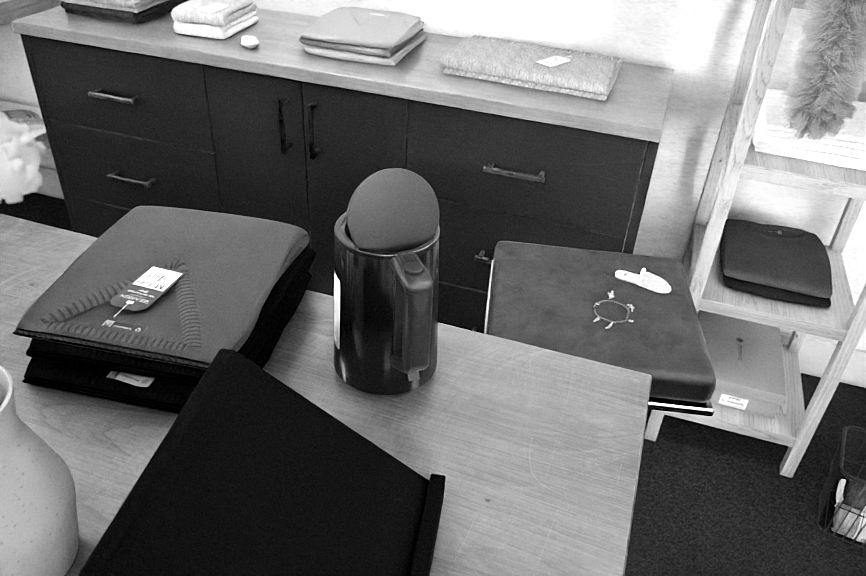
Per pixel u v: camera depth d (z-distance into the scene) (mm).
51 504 593
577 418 842
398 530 662
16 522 566
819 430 2117
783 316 1721
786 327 1732
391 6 2141
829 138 1553
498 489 751
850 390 2270
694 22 1899
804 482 1950
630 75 1889
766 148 1608
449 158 1828
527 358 927
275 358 902
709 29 1896
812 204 2049
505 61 1798
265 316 873
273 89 1887
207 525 545
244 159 2039
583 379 899
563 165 1738
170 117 2045
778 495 1909
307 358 905
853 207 1908
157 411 818
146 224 969
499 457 787
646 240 2275
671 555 1741
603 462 789
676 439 2059
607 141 1671
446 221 1931
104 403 824
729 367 1975
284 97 1889
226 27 1967
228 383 640
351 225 752
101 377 811
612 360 1119
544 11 2007
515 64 1783
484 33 2094
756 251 1846
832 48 1285
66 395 831
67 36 1987
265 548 565
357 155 1911
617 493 754
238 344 791
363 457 689
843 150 1550
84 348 799
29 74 2736
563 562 683
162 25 2052
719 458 2007
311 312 984
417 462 776
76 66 2057
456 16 2094
